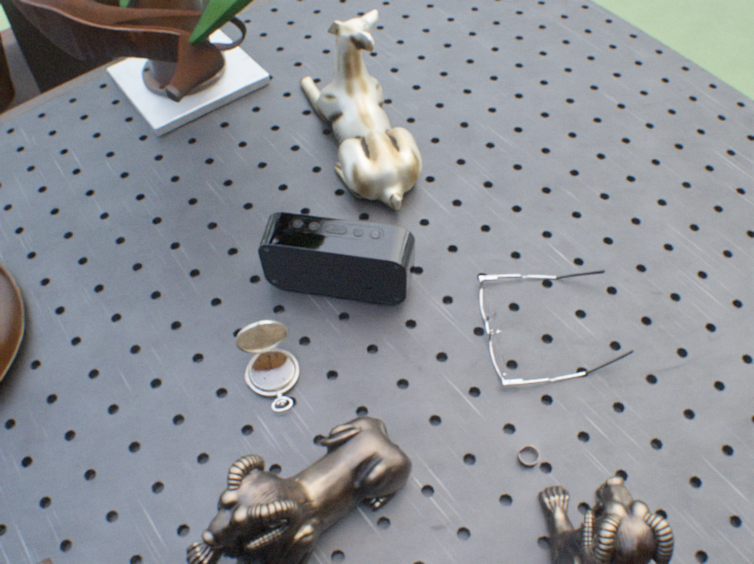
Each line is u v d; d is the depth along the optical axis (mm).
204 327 741
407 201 841
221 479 639
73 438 678
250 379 690
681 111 932
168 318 748
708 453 639
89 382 703
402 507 620
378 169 804
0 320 749
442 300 760
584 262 780
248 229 821
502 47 1023
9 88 2327
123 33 629
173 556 596
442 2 1101
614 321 732
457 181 859
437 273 775
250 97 967
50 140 931
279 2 1114
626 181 853
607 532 470
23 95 2384
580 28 1052
